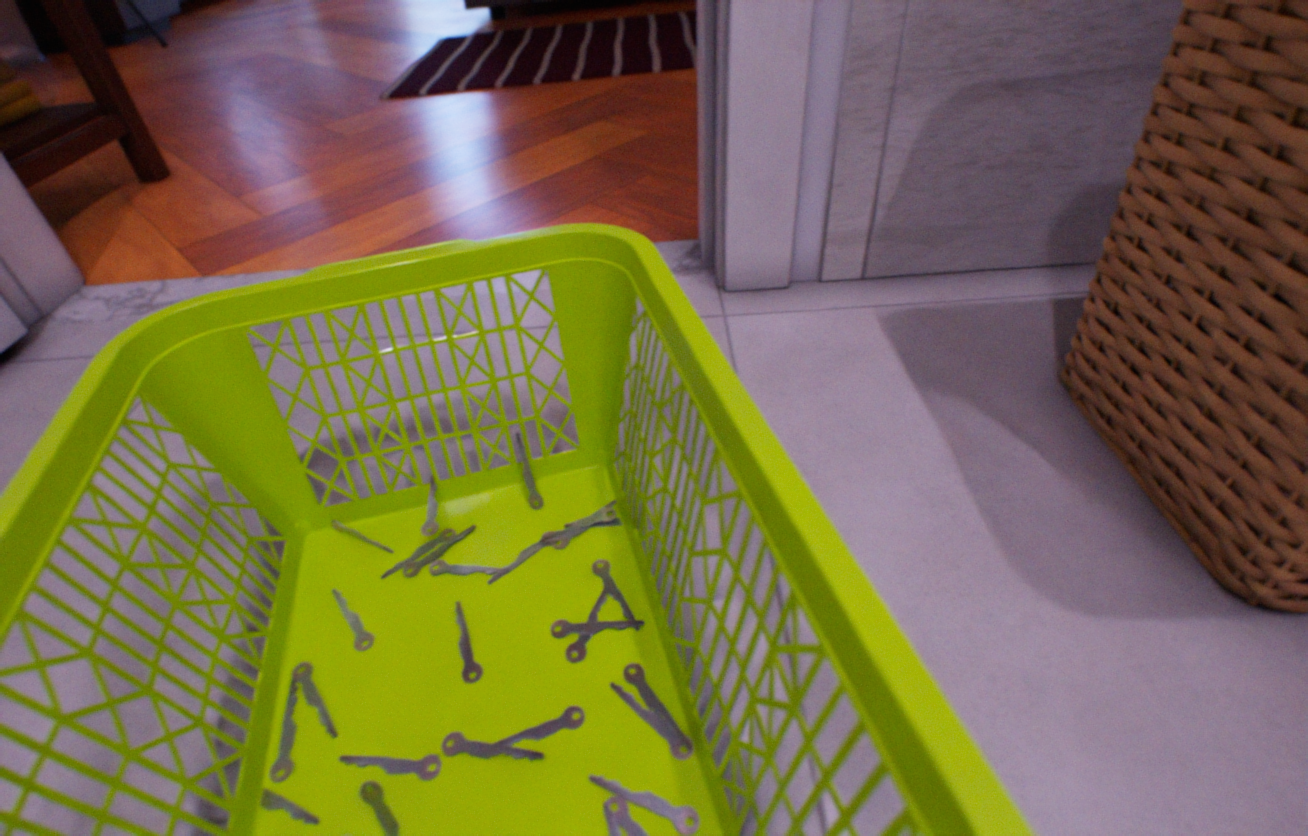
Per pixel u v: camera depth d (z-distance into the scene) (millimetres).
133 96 1841
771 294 708
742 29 559
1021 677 372
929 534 452
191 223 1045
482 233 904
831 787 219
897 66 581
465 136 1248
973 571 427
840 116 608
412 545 486
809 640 402
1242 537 379
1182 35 386
